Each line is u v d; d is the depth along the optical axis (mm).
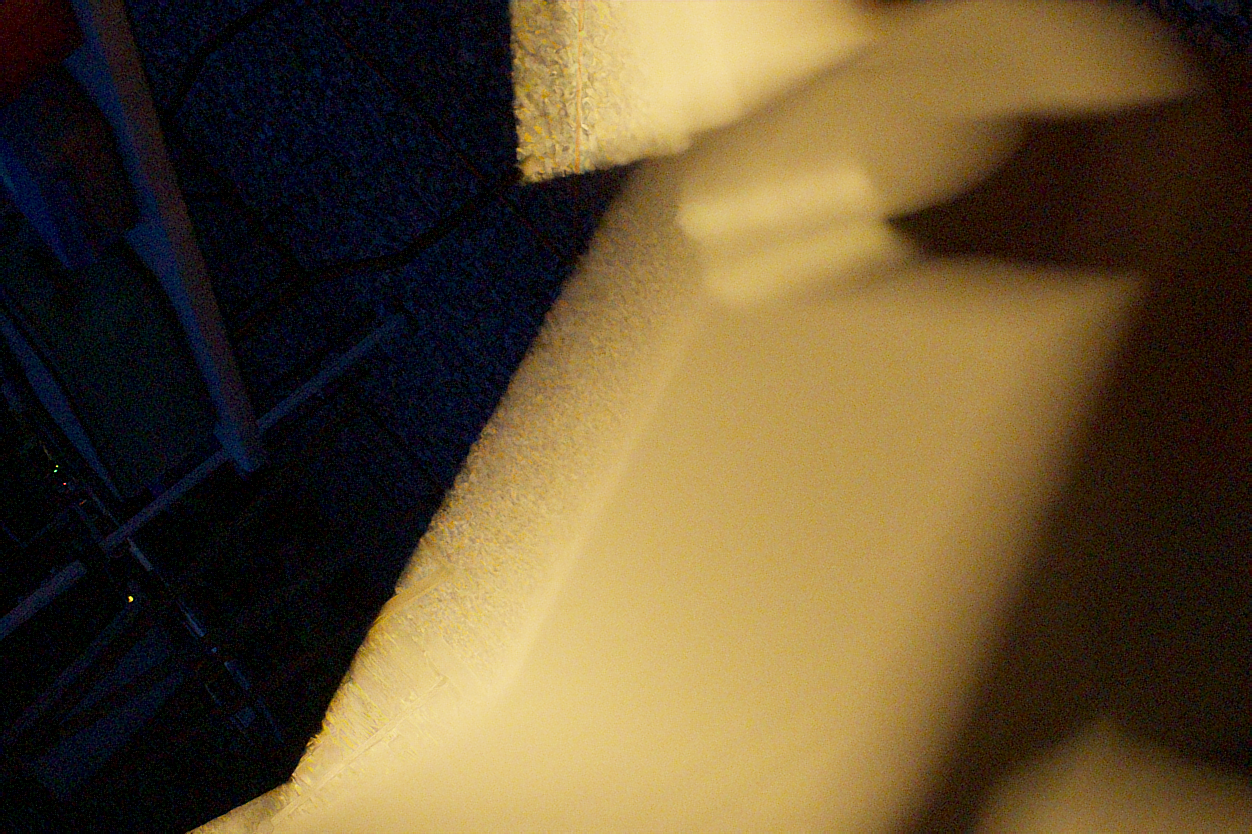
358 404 5891
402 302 4805
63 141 2406
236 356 3157
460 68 3478
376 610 6341
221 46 4690
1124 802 52
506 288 4093
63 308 2854
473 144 3679
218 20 4533
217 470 8326
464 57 3415
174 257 2667
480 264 4131
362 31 3792
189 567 5660
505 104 3423
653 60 52
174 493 4605
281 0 3589
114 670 5692
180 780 14270
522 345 4250
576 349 3979
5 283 2866
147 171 2460
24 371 3140
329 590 8138
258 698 6226
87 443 3016
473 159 3745
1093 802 52
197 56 3520
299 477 7799
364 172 4395
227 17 4452
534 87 3266
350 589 8187
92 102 2438
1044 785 54
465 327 4538
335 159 4494
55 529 7379
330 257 5112
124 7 2277
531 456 4770
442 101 3646
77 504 7105
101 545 4540
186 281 2736
